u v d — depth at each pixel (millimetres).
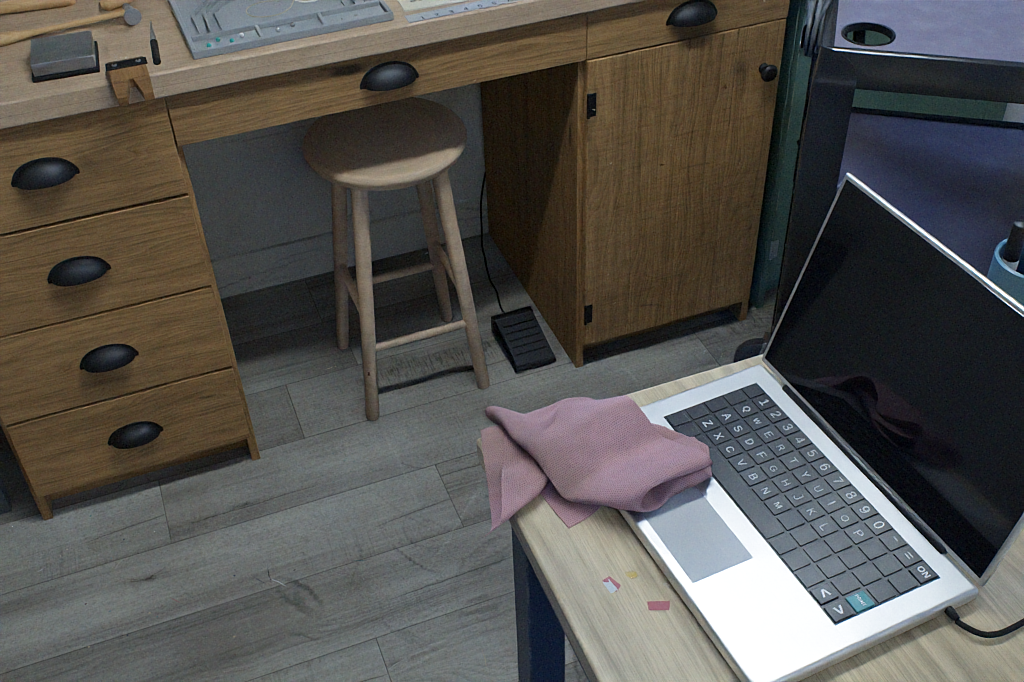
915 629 987
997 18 1508
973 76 1424
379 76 1930
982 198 1872
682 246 2452
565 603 1017
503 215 2817
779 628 971
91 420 2164
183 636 2078
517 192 2658
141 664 2036
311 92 1921
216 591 2151
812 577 1008
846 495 1077
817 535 1045
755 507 1070
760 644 960
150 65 1810
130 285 2018
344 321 2598
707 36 2146
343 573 2174
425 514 2278
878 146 2000
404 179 2111
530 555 1076
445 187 2227
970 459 995
